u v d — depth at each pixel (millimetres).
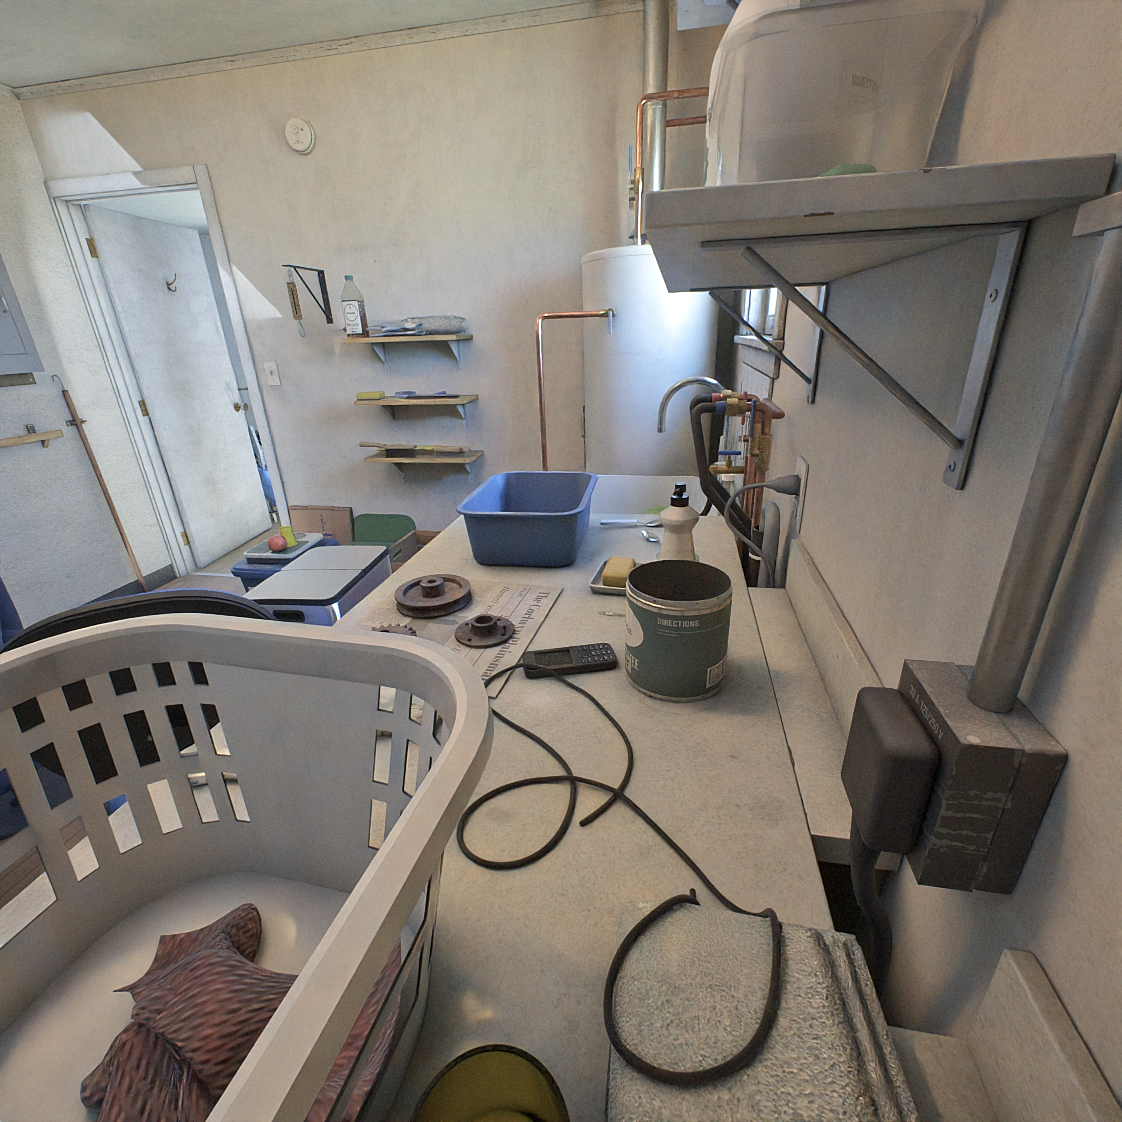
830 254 474
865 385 632
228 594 973
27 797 387
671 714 645
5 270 2429
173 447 3348
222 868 468
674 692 659
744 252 381
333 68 2260
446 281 2496
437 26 2115
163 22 2036
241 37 2155
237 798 549
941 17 479
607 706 663
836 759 570
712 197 309
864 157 484
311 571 1844
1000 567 358
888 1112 269
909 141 537
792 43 442
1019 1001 295
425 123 2273
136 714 976
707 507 1353
